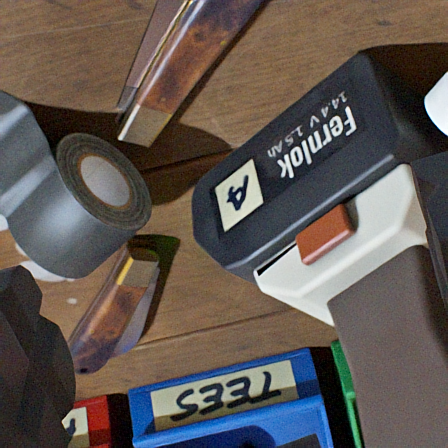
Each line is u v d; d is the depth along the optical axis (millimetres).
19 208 420
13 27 387
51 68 406
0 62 399
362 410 377
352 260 393
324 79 434
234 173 452
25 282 106
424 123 424
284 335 590
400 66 438
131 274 497
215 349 589
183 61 396
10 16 383
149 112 414
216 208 452
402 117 405
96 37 397
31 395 102
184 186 475
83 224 408
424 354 367
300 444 60
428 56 436
